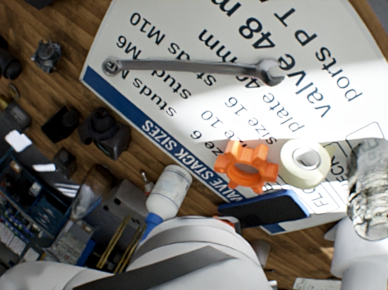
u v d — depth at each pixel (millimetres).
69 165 508
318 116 221
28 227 3785
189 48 227
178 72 253
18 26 290
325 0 143
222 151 314
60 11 246
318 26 161
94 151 463
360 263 243
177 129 318
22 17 273
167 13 207
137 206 478
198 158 344
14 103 471
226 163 299
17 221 3793
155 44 238
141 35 235
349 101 194
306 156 244
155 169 415
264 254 444
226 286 68
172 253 92
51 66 279
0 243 7311
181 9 199
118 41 251
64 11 244
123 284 64
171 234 112
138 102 310
